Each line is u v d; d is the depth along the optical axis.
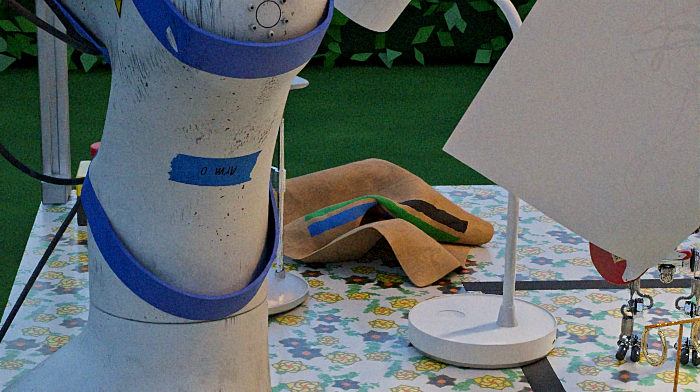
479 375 1.217
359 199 1.480
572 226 1.182
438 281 1.440
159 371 0.895
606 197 1.178
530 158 1.163
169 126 0.834
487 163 1.158
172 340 0.891
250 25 0.777
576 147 1.167
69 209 1.653
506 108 1.153
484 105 1.149
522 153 1.161
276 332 1.302
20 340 1.273
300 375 1.210
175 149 0.845
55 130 1.685
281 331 1.304
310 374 1.213
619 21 1.151
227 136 0.844
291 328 1.312
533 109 1.156
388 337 1.295
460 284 1.433
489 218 1.647
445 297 1.331
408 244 1.427
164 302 0.879
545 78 1.153
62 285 1.410
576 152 1.168
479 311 1.299
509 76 1.148
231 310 0.894
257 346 0.926
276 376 1.207
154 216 0.869
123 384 0.898
